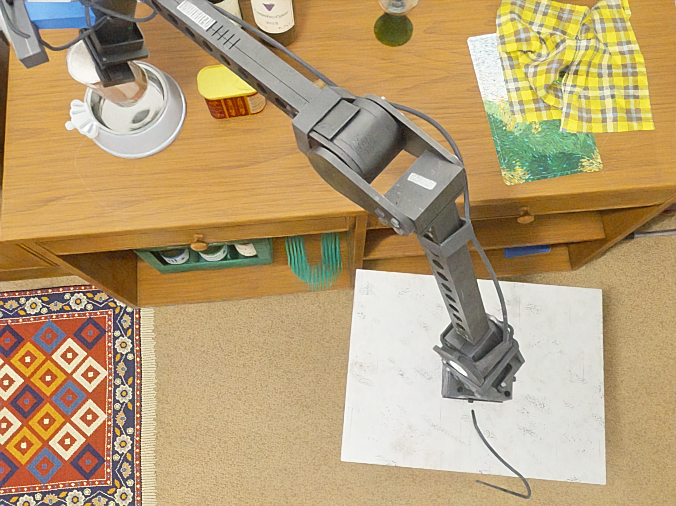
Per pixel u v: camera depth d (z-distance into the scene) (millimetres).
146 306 1702
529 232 1497
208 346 1741
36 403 1699
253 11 1089
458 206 1102
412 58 1154
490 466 1010
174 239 1167
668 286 1779
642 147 1107
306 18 1177
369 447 1018
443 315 1073
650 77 1142
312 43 1163
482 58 1153
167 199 1086
